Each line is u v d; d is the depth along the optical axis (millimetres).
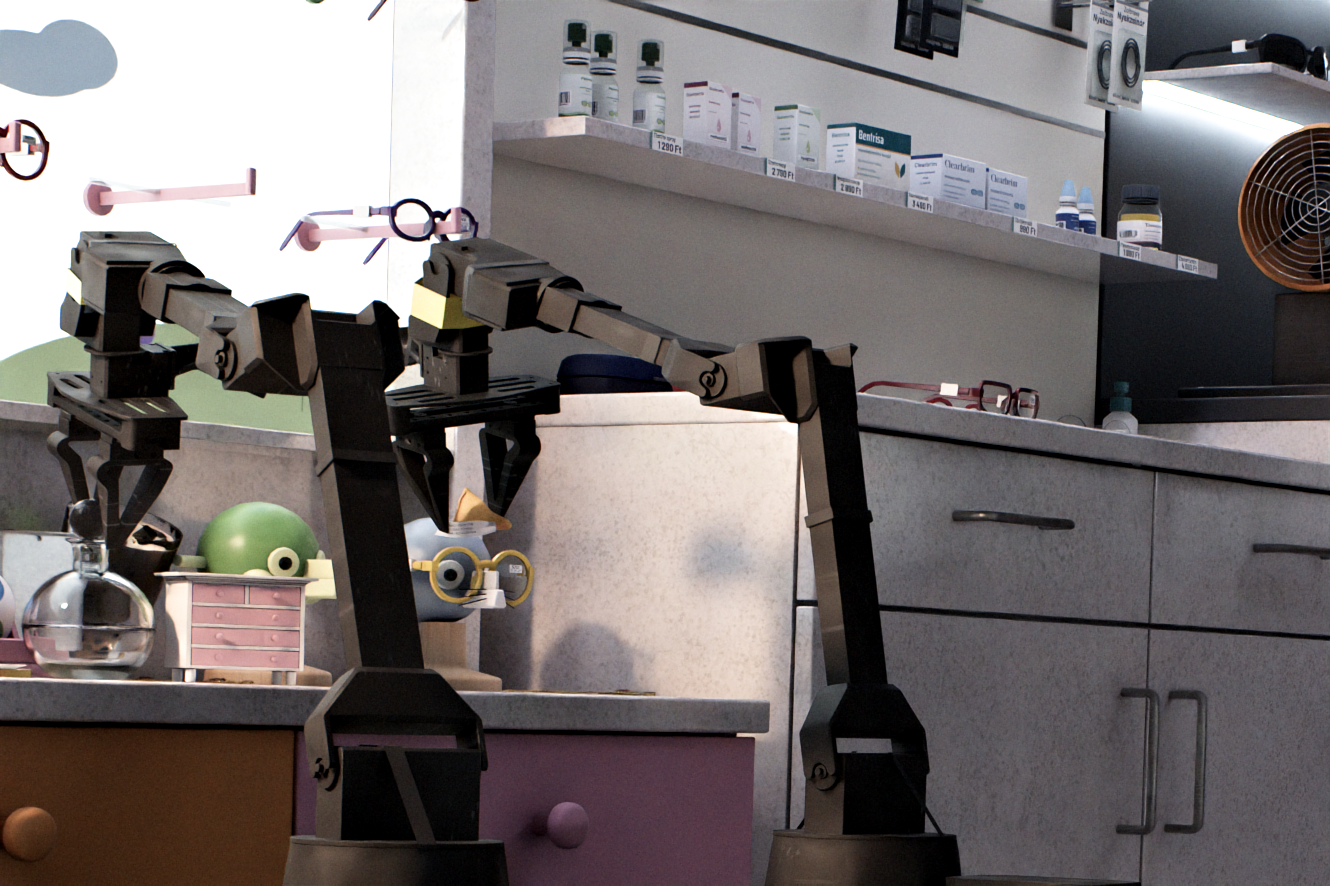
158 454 2550
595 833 2869
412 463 2789
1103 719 3492
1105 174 4213
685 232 3571
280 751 2574
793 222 3716
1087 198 4018
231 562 2831
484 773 2756
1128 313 4266
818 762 2493
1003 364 4052
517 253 2727
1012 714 3358
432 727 2207
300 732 2590
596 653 3211
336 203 3123
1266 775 3764
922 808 2558
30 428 2825
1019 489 3346
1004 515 3257
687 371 2554
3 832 2338
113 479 2540
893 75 3845
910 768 2544
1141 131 4266
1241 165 4464
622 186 3487
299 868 2157
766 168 3420
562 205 3416
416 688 2196
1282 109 4371
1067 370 4163
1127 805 3538
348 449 2224
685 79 3557
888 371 3870
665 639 3171
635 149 3280
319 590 2842
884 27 3828
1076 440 3400
